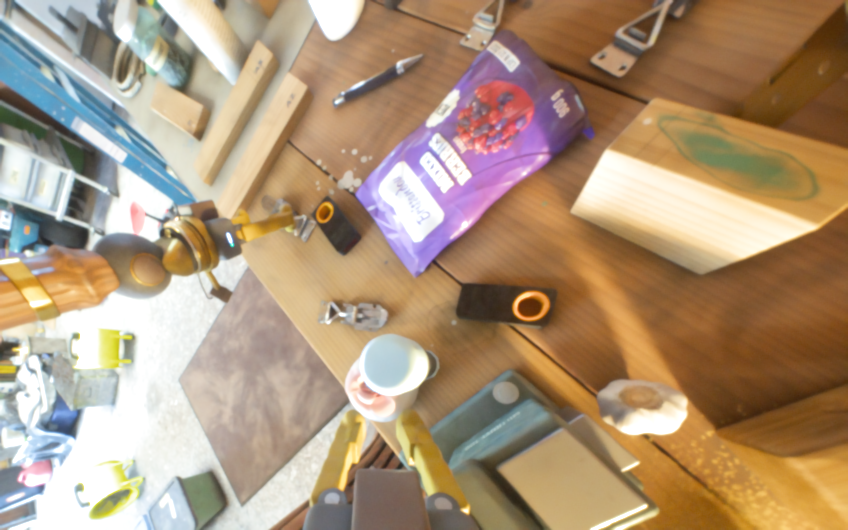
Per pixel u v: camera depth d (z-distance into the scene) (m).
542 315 0.261
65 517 3.776
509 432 0.205
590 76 0.258
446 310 0.323
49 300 0.223
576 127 0.243
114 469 2.515
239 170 0.494
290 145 0.455
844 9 0.134
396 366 0.157
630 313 0.242
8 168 2.426
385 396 0.278
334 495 0.154
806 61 0.150
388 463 0.853
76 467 3.566
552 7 0.273
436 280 0.330
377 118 0.372
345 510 0.132
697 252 0.205
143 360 2.628
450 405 0.320
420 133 0.306
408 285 0.348
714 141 0.162
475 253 0.308
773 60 0.204
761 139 0.154
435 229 0.308
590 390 0.261
